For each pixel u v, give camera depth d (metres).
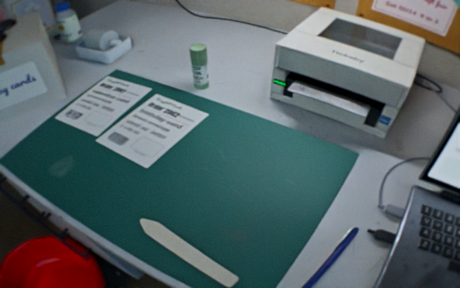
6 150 0.506
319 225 0.415
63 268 1.077
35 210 1.244
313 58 0.462
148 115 0.547
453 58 0.556
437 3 0.479
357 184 0.454
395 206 0.414
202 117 0.542
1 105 0.525
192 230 0.412
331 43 0.478
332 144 0.501
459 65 0.559
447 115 0.548
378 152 0.492
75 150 0.501
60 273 1.063
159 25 0.762
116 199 0.442
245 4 0.726
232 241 0.401
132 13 0.820
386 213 0.421
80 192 0.449
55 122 0.544
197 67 0.545
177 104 0.563
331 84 0.504
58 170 0.475
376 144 0.502
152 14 0.808
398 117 0.543
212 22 0.763
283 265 0.378
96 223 0.417
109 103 0.570
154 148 0.500
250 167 0.475
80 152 0.498
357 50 0.467
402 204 0.429
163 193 0.449
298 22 0.698
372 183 0.454
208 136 0.515
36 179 0.464
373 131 0.504
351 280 0.362
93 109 0.562
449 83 0.606
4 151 0.505
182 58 0.659
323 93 0.485
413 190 0.427
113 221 0.420
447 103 0.537
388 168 0.471
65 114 0.556
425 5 0.497
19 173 0.471
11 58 0.466
